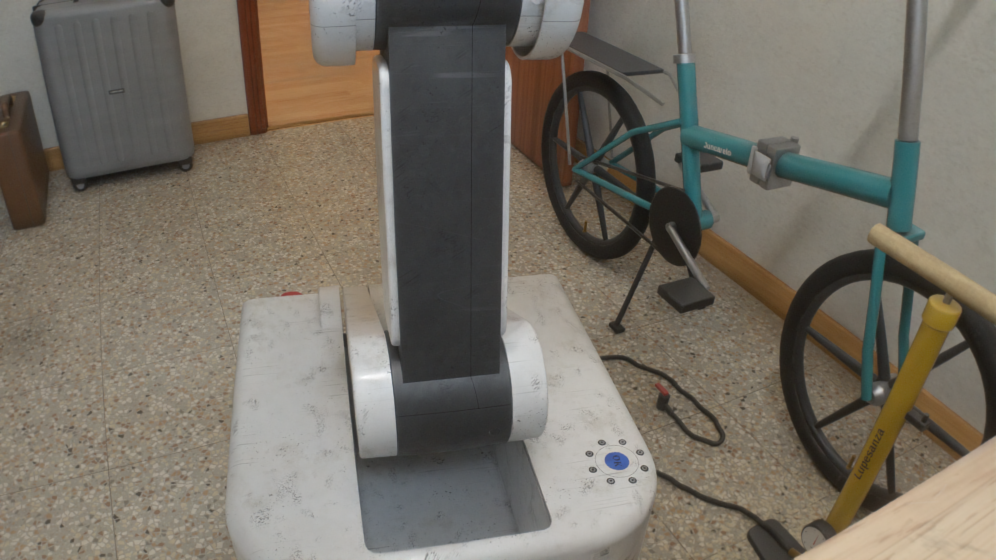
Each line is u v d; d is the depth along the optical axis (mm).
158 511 1197
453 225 642
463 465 1049
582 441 879
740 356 1639
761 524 1205
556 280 1185
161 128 2219
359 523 760
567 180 2322
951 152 1260
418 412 701
